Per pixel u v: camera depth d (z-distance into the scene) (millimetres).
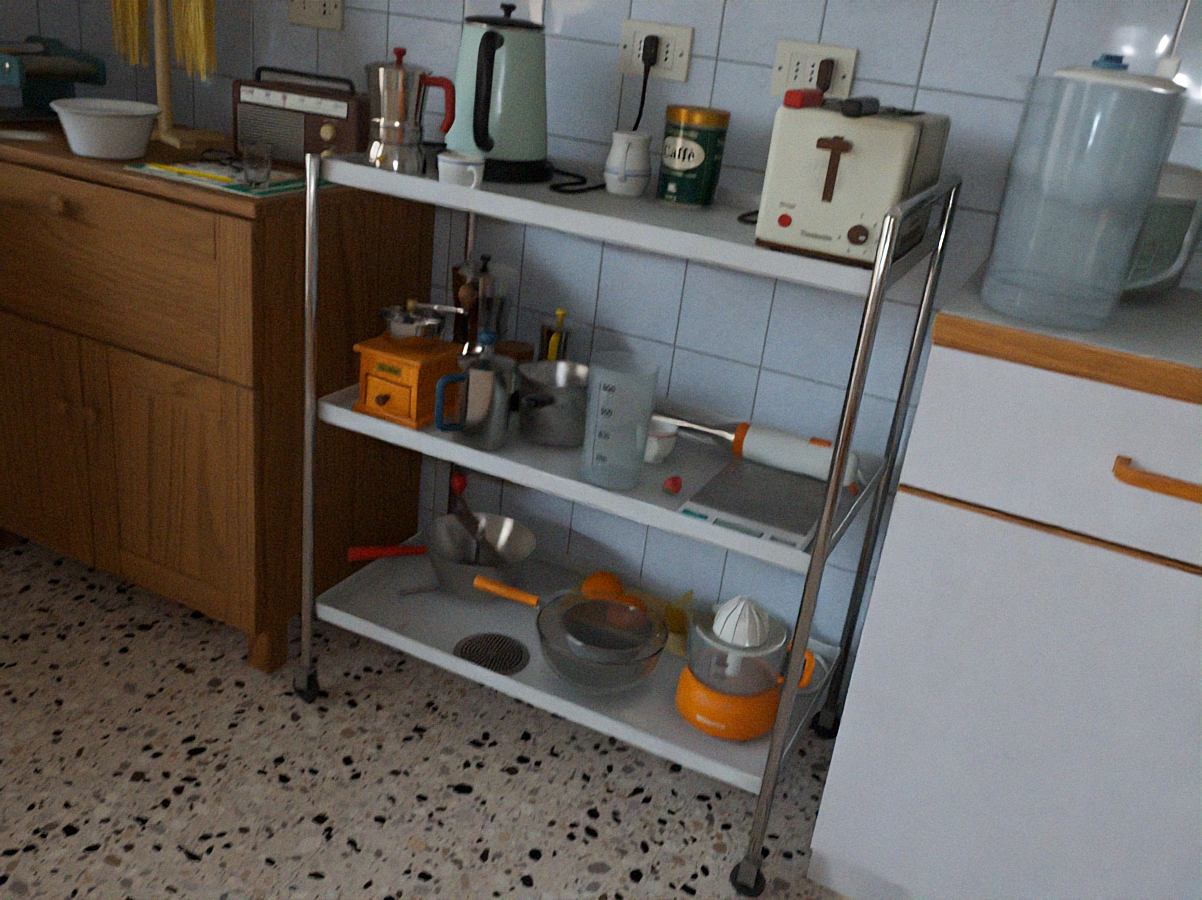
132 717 1686
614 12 1656
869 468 1644
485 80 1476
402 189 1403
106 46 2133
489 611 1789
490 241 1877
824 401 1695
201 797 1543
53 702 1697
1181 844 1212
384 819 1544
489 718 1784
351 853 1478
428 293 1944
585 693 1609
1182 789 1193
